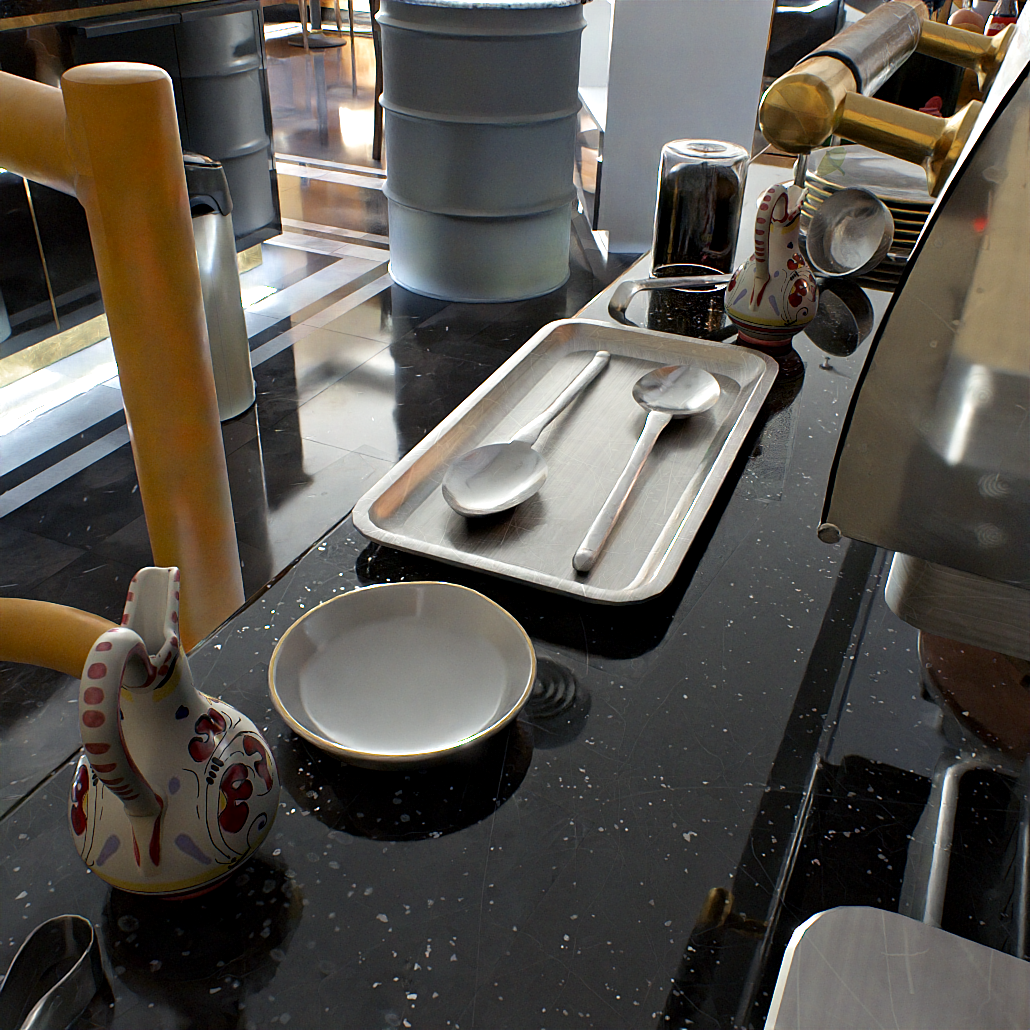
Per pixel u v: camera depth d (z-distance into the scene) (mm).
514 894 407
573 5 3025
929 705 505
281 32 7928
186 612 1021
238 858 382
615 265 3680
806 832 437
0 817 433
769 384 761
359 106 5789
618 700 501
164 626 360
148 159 794
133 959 379
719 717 493
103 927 390
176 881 370
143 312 851
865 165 1234
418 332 3121
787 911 404
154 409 900
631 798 450
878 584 588
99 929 389
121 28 2681
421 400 2737
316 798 445
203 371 909
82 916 394
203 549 986
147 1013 362
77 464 2407
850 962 129
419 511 632
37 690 1769
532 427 693
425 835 430
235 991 370
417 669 507
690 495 651
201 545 983
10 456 2429
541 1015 365
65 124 802
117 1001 365
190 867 369
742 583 585
